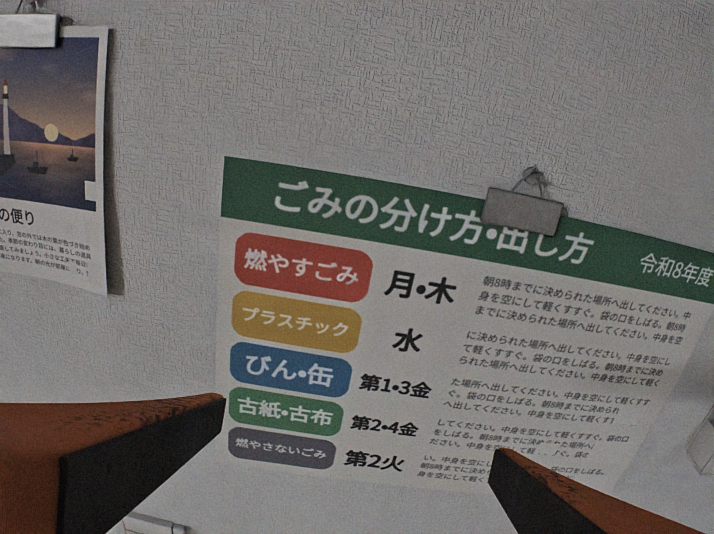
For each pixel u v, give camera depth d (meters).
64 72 0.204
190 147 0.224
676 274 0.237
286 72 0.207
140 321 0.270
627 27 0.187
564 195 0.226
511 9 0.189
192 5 0.194
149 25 0.198
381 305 0.253
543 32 0.192
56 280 0.257
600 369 0.266
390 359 0.268
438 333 0.259
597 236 0.231
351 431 0.294
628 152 0.214
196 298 0.261
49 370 0.294
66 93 0.209
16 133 0.218
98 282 0.252
